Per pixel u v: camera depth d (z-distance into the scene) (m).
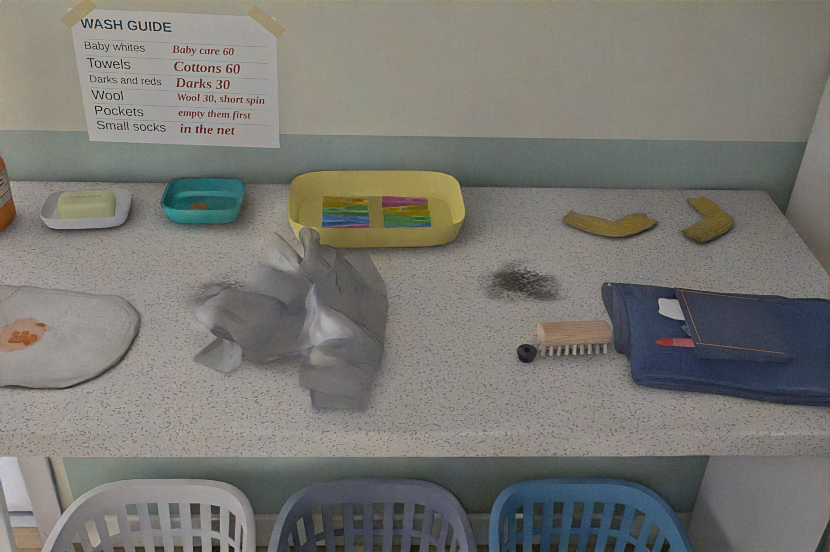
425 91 1.363
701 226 1.338
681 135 1.420
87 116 1.366
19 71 1.324
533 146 1.422
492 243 1.297
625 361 1.081
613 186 1.469
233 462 1.804
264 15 1.286
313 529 1.784
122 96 1.350
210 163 1.420
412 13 1.294
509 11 1.297
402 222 1.318
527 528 1.820
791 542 1.460
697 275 1.244
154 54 1.314
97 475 1.812
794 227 1.458
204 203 1.353
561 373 1.059
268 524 1.894
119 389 1.010
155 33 1.296
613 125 1.406
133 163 1.416
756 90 1.381
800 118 1.410
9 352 1.054
